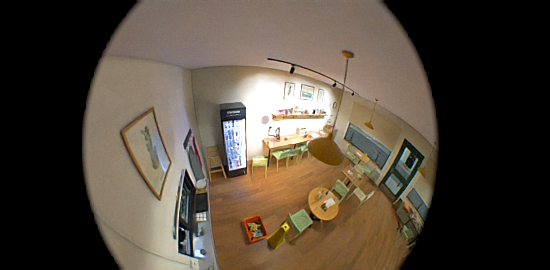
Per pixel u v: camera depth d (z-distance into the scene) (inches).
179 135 51.51
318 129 183.69
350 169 99.62
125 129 11.11
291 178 129.18
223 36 20.72
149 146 22.25
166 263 11.89
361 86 48.47
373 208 75.72
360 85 47.27
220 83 91.20
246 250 62.81
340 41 13.26
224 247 62.30
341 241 59.57
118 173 8.12
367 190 101.48
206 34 17.26
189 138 68.87
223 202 97.21
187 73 64.17
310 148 32.55
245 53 42.83
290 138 149.12
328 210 63.47
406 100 12.46
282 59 51.03
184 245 34.74
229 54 43.06
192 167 65.37
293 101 133.29
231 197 103.19
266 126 136.99
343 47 15.16
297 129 161.30
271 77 106.94
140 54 10.15
